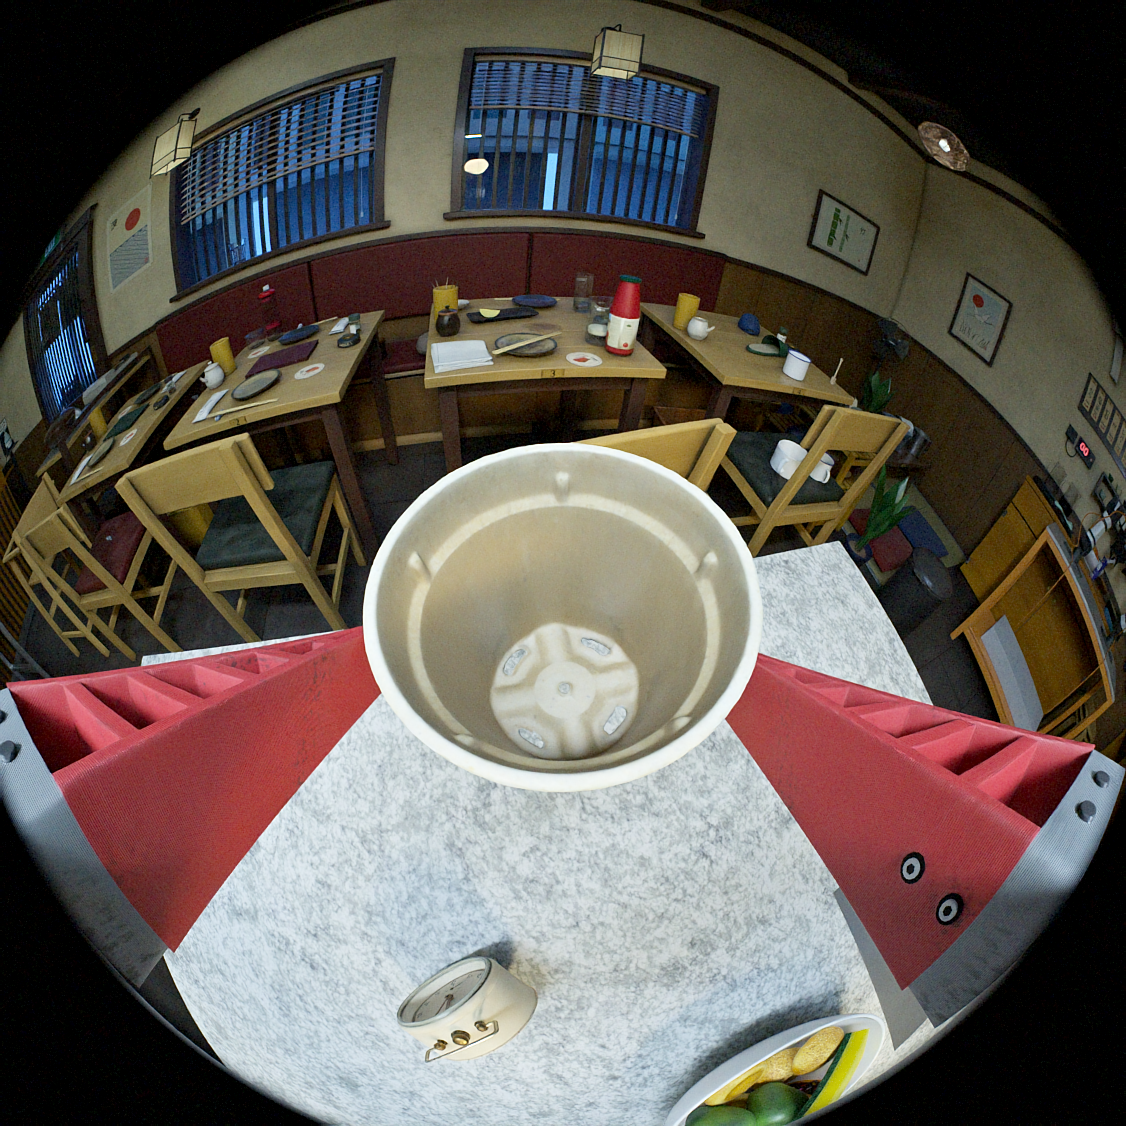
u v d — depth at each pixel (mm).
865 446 940
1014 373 1018
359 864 278
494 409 1756
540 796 347
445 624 124
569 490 129
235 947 163
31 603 764
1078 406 533
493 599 148
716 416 1143
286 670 55
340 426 900
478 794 342
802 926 247
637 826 333
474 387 934
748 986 207
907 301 1693
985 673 1085
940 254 1164
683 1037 170
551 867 303
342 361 909
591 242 1490
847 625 496
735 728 86
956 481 1773
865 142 771
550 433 1929
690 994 210
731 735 395
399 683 81
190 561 724
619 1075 135
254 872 238
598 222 1443
